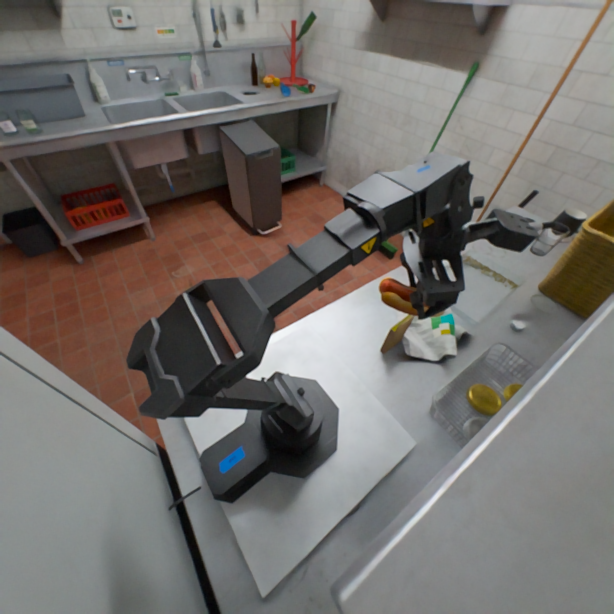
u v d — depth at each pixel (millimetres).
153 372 237
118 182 2567
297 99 2329
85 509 282
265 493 521
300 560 462
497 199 1825
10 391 258
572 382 159
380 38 2031
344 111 2575
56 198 2384
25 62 1806
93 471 329
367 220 267
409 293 422
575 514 119
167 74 2245
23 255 2301
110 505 330
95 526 284
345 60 2348
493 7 1474
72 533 249
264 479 535
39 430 271
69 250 2136
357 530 501
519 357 684
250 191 2176
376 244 272
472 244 1066
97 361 1688
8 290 2044
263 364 695
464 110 1775
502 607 101
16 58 1804
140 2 1949
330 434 583
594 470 130
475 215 1981
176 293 2066
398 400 659
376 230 260
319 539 480
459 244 342
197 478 547
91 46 1951
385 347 717
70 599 214
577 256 779
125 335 1815
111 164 2450
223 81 2500
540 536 114
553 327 813
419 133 2076
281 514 501
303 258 262
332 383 667
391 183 283
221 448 520
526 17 1390
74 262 2259
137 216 2298
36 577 196
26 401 273
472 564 108
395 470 564
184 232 2560
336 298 2073
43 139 1631
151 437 1419
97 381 1606
